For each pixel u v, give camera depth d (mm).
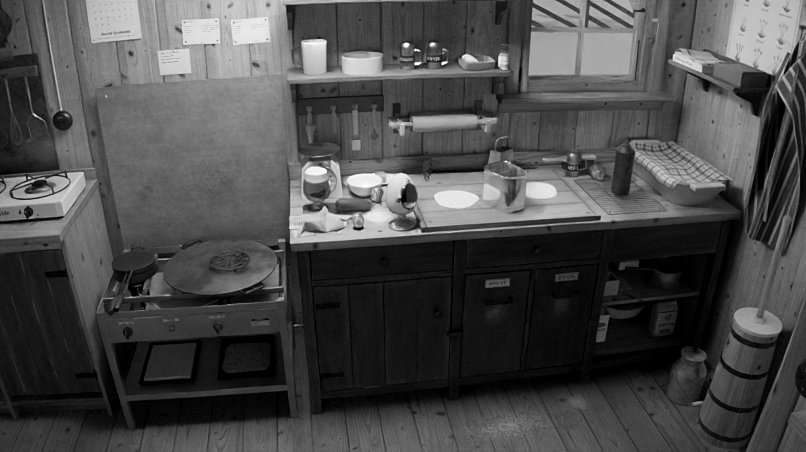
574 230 2479
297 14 2566
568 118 2962
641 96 2882
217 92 2619
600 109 2952
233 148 2737
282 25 2574
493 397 2817
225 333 2447
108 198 2765
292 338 2890
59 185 2435
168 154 2698
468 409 2748
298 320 3204
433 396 2823
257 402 2768
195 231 2874
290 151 2817
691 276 2916
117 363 2448
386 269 2456
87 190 2591
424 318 2584
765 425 1264
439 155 2918
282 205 2890
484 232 2417
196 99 2616
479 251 2488
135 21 2457
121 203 2755
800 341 1154
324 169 2514
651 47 2872
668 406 2739
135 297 2435
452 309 2584
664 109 3020
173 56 2547
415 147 2905
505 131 2941
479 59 2717
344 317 2520
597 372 2964
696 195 2591
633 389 2849
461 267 2503
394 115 2800
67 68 2488
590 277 2631
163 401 2749
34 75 2455
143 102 2581
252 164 2783
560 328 2723
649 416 2687
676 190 2579
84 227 2502
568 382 2903
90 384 2560
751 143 2528
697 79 2871
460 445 2556
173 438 2549
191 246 2740
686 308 2972
